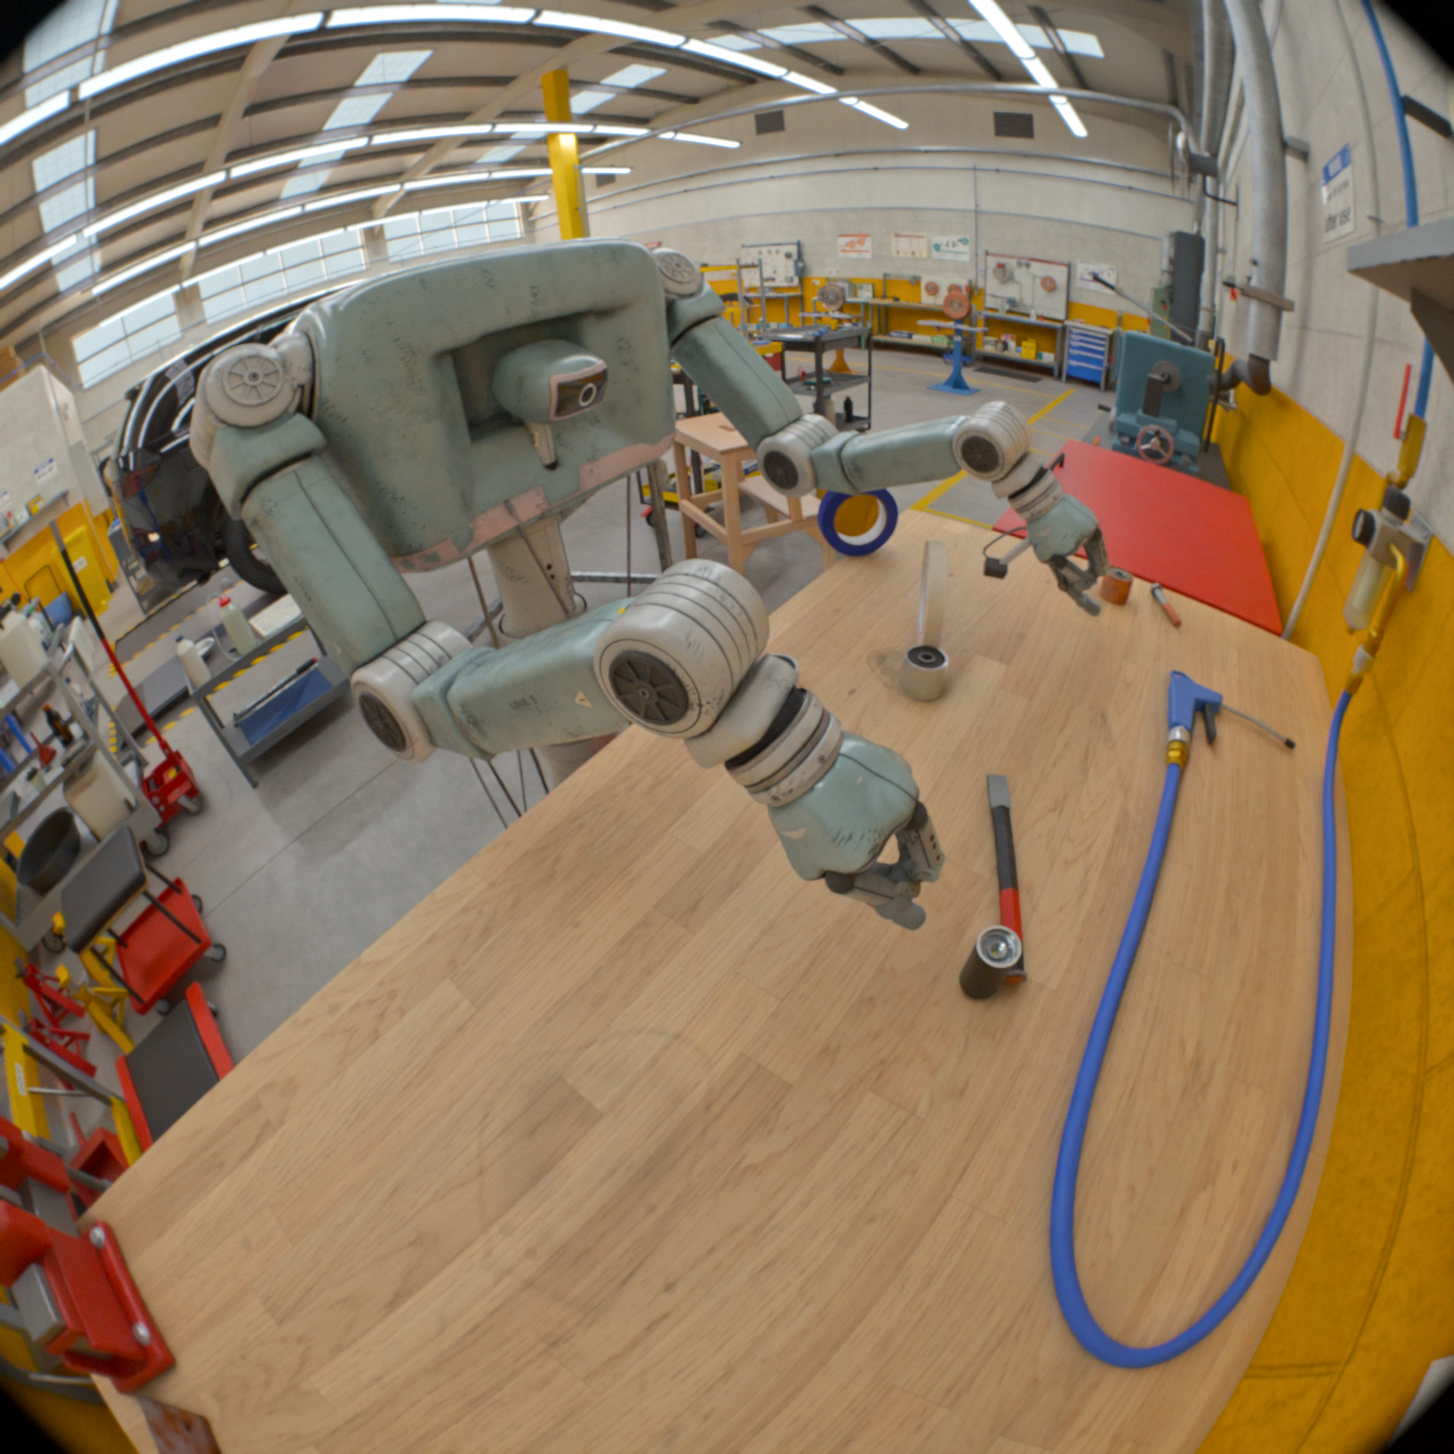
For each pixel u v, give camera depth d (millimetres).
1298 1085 259
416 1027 386
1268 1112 254
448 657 455
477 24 2936
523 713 355
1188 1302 175
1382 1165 141
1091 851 456
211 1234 227
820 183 7152
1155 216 4633
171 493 2177
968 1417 162
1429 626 311
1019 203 5721
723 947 431
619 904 465
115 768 1404
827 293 5871
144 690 2528
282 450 372
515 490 586
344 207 7158
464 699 380
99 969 1169
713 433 2231
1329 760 449
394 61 3179
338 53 2492
